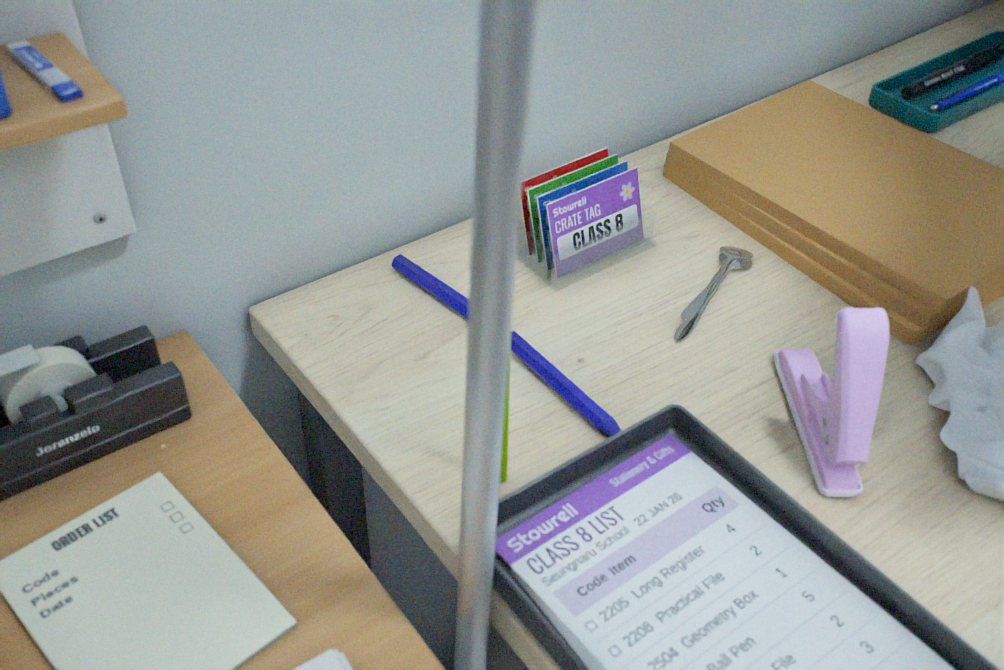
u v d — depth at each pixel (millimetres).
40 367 652
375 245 858
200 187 732
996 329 783
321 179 789
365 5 731
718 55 985
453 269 845
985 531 658
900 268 788
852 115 953
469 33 797
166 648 585
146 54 659
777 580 617
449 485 677
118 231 698
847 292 814
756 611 601
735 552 631
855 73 1091
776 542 637
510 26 354
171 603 605
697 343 782
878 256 799
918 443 710
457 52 800
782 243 853
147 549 633
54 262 699
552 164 931
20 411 651
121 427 686
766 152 907
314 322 794
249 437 706
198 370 754
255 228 778
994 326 791
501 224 408
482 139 386
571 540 635
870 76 1086
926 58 1114
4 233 654
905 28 1145
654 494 662
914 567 636
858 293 807
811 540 639
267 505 664
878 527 658
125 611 602
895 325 786
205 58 683
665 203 917
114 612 601
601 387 746
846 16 1070
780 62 1047
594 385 747
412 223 869
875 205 848
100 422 674
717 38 971
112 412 675
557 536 637
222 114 711
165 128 693
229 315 808
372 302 813
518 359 766
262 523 653
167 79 676
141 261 737
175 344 774
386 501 1058
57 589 613
